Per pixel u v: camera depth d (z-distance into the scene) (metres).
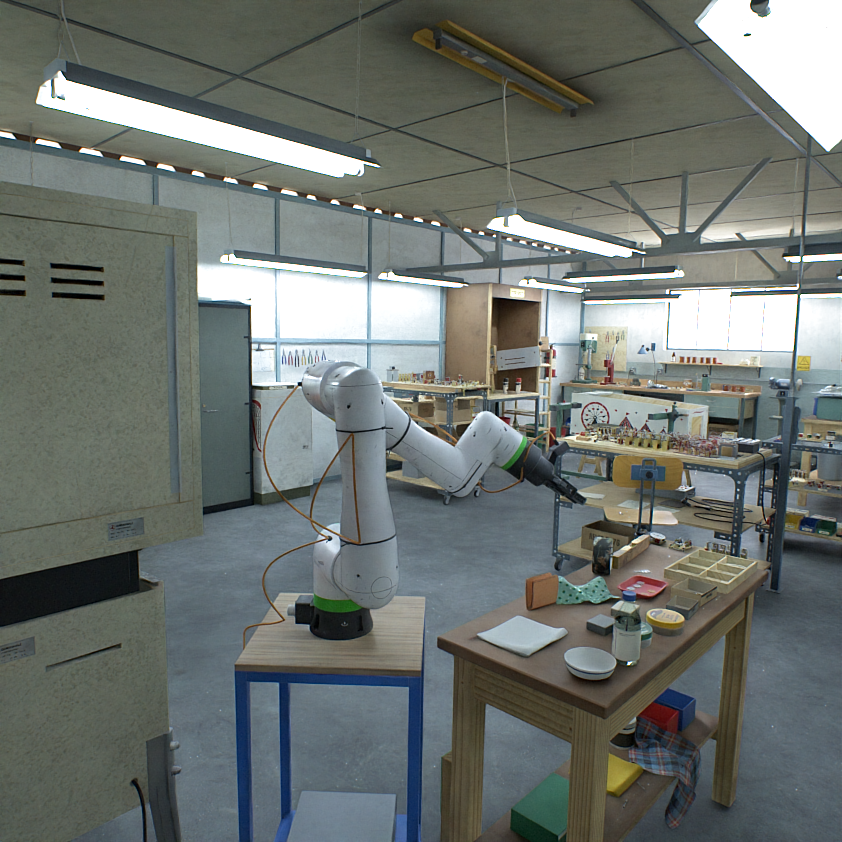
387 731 2.554
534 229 3.798
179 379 1.310
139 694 1.327
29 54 3.356
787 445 3.984
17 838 1.175
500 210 3.627
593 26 2.987
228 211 5.991
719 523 3.777
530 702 1.467
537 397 8.678
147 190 5.432
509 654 1.510
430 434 1.662
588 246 4.283
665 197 6.446
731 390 8.858
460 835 1.633
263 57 3.385
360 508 1.367
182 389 1.316
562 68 3.461
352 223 7.070
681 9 2.813
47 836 1.215
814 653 3.248
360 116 4.275
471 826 1.626
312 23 3.009
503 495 6.567
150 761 1.353
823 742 2.505
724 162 5.167
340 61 3.424
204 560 4.488
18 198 1.073
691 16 2.871
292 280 6.573
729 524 3.758
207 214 5.843
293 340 6.625
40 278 1.109
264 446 1.399
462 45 3.143
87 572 1.240
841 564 4.604
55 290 1.128
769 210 6.926
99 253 1.176
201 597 3.845
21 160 4.736
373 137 4.724
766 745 2.486
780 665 3.123
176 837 1.401
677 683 2.949
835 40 1.540
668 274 6.404
